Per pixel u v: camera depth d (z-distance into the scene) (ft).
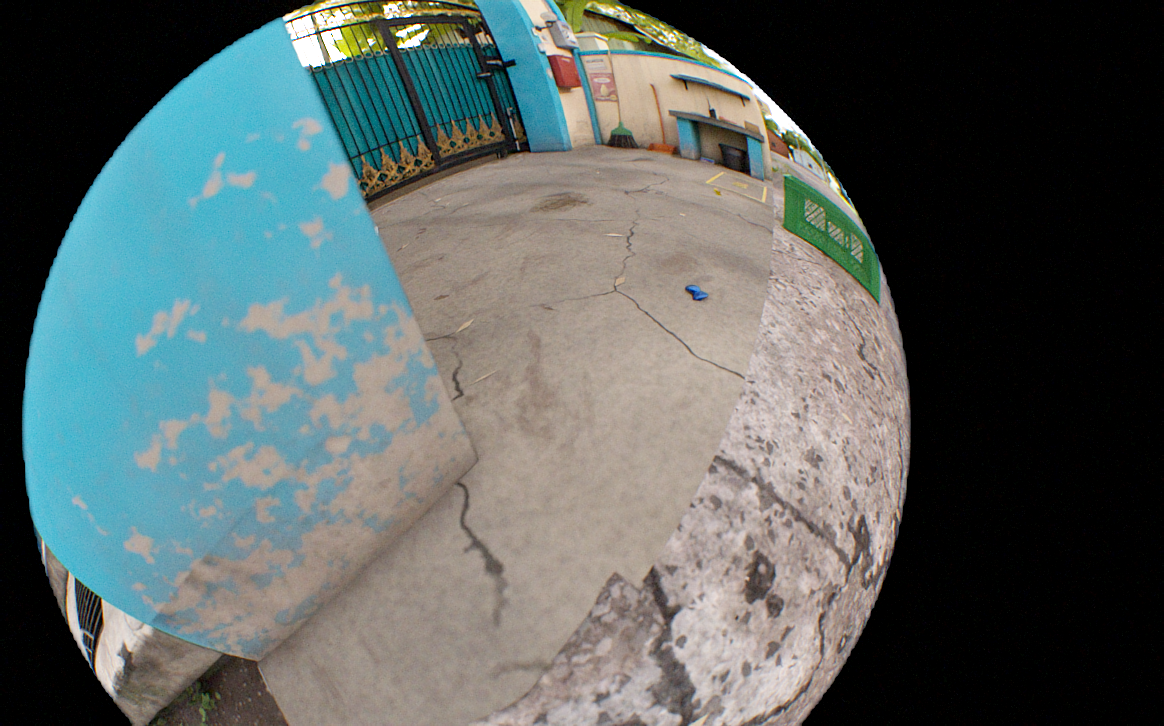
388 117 5.114
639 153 5.858
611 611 0.897
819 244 1.716
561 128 6.406
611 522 1.092
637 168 4.441
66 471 0.306
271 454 0.770
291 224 0.549
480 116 6.269
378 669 0.962
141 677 0.530
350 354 0.809
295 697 0.913
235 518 0.756
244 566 0.832
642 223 2.589
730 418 1.162
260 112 0.342
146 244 0.337
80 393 0.319
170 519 0.602
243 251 0.508
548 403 1.515
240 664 1.024
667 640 0.782
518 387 1.630
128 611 0.509
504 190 4.500
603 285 2.012
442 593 1.105
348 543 1.115
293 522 0.908
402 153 5.829
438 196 5.448
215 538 0.726
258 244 0.524
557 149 7.075
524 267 2.435
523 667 0.868
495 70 5.523
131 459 0.478
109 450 0.422
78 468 0.344
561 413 1.458
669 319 1.646
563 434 1.387
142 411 0.474
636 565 0.967
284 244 0.563
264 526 0.837
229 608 0.837
